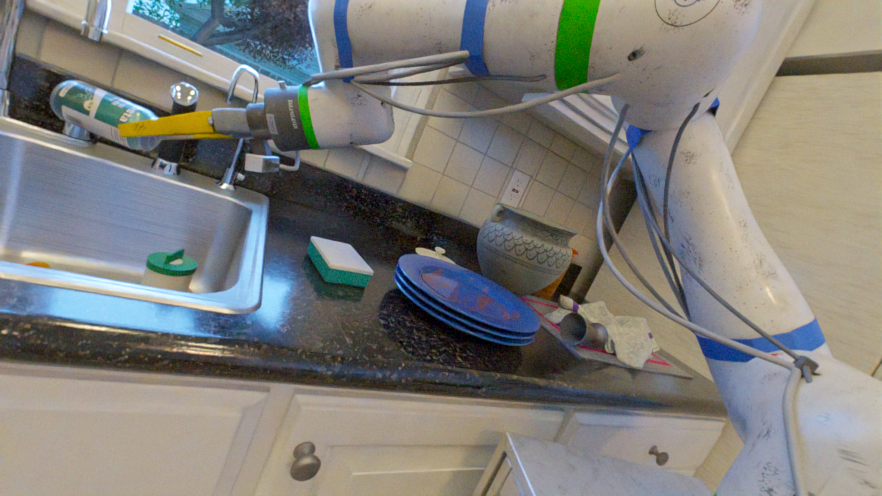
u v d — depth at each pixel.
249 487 0.406
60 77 0.657
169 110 0.747
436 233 1.074
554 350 0.659
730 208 0.449
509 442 0.447
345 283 0.541
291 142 0.577
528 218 0.758
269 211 0.737
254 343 0.335
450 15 0.415
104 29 0.492
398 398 0.443
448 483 0.513
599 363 0.697
